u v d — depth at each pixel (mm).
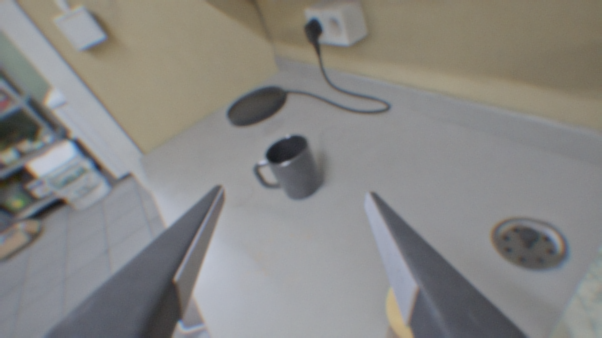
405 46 606
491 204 438
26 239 2600
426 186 500
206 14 932
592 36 368
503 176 465
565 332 307
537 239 361
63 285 2100
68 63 805
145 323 89
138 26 855
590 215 382
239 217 598
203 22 936
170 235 129
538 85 450
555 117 458
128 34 849
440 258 127
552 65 420
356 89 780
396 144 600
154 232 2192
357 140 651
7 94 2516
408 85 663
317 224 519
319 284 437
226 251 544
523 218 398
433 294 107
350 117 724
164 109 966
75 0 768
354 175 576
